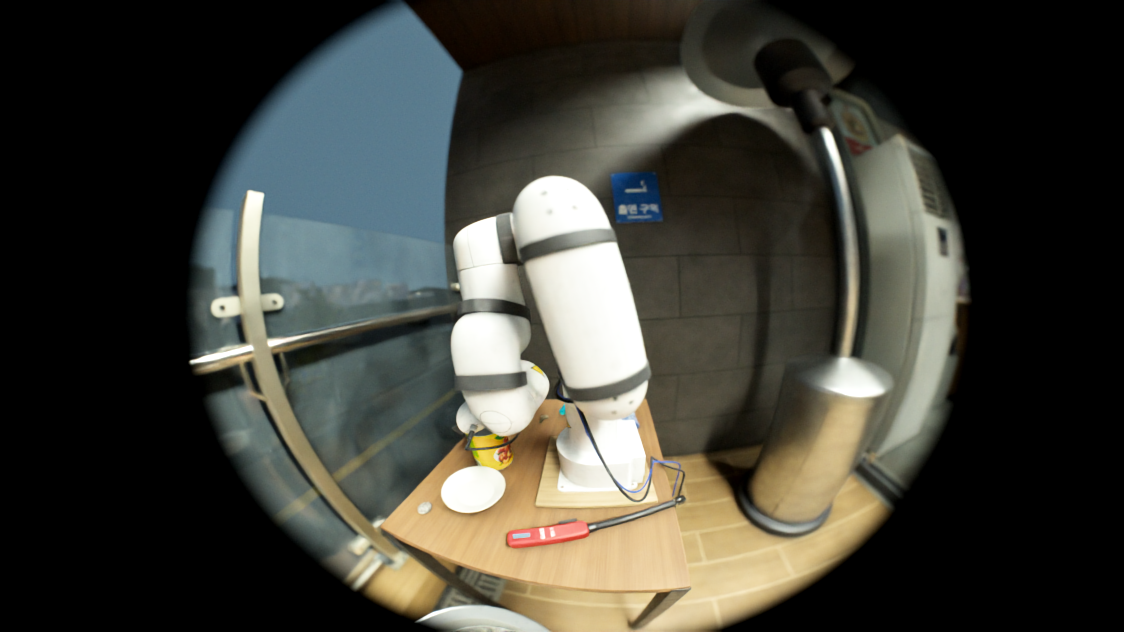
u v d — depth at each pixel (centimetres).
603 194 90.4
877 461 44.2
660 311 93.8
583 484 28.5
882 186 48.9
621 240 92.1
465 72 87.9
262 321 22.0
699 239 87.6
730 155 79.5
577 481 28.9
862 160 54.3
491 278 24.7
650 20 56.3
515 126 90.4
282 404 22.9
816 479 36.7
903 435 42.9
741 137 76.8
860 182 61.1
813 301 82.3
